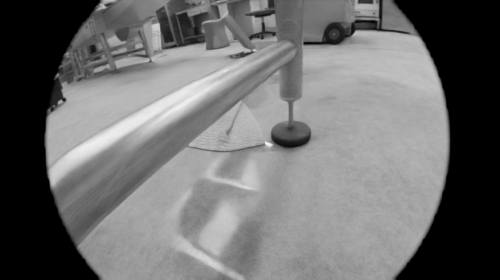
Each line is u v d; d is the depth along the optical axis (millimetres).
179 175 386
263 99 681
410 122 428
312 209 276
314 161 365
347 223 247
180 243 257
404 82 664
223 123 541
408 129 405
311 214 269
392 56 1068
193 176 377
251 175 357
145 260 237
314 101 605
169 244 257
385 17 2557
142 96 984
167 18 4704
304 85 751
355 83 704
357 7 2762
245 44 1535
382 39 1809
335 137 422
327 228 246
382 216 244
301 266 210
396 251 197
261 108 615
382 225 233
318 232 244
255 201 304
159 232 275
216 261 230
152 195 346
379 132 413
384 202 262
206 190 340
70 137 671
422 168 299
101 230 285
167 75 1396
